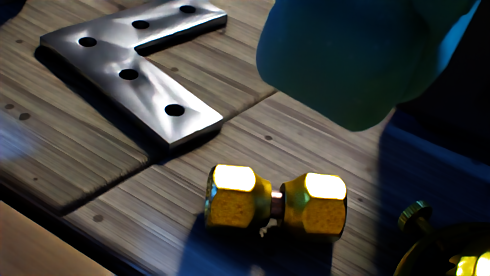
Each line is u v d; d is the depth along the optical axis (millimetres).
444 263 155
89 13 217
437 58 65
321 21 59
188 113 177
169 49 207
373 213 164
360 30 59
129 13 212
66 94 182
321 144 182
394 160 182
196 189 161
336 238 148
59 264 137
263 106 192
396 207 167
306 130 186
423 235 161
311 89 64
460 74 174
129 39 201
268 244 151
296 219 145
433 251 157
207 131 176
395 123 196
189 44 212
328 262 149
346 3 59
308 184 147
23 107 175
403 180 176
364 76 60
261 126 184
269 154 176
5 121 169
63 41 194
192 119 175
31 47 197
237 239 151
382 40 58
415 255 143
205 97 191
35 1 217
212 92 193
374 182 173
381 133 191
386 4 59
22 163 159
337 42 59
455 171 182
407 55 59
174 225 151
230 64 206
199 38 215
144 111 175
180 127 172
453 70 175
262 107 191
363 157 181
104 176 160
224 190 142
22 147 163
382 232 160
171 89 184
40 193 152
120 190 157
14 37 199
